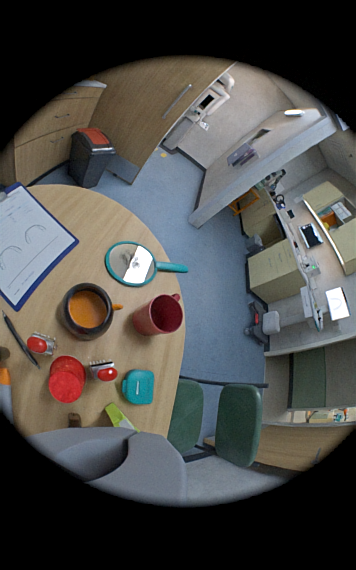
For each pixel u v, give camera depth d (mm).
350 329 1160
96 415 218
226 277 2059
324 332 1455
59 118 491
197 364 1304
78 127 745
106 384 263
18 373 153
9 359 150
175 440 483
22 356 172
